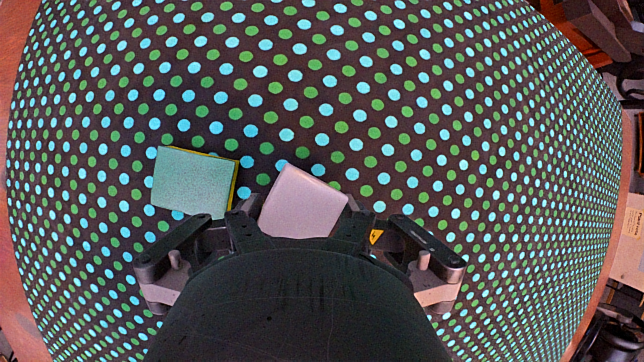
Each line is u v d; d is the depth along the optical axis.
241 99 0.227
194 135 0.224
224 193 0.214
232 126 0.229
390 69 0.246
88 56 0.182
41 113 0.175
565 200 0.333
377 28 0.237
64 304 0.212
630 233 0.850
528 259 0.329
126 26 0.187
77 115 0.191
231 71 0.221
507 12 0.260
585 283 0.415
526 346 0.385
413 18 0.241
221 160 0.210
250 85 0.226
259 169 0.240
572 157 0.324
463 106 0.267
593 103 0.328
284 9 0.218
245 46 0.219
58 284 0.208
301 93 0.236
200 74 0.216
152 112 0.212
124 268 0.227
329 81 0.238
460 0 0.246
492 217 0.297
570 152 0.321
